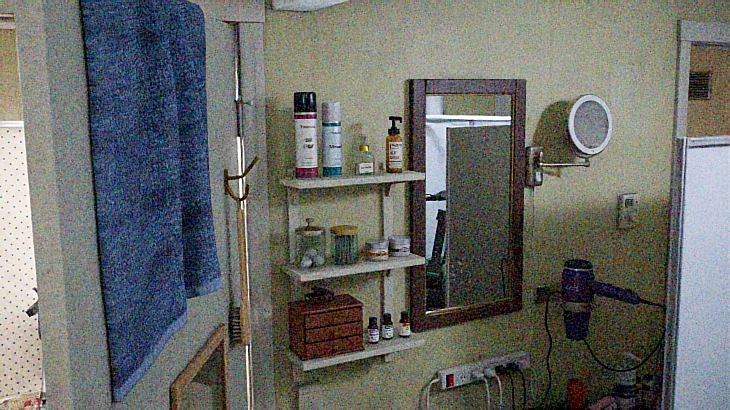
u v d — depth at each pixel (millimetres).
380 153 1909
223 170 1568
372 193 1913
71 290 846
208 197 1235
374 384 1992
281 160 1774
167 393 1188
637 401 2421
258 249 1757
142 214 1056
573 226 2290
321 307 1760
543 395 2318
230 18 1649
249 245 1748
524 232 2192
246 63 1687
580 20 2197
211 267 1247
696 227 1801
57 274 826
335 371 1925
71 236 846
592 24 2223
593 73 2251
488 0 2019
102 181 909
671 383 1798
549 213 2233
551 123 2191
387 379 2011
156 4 1078
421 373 2067
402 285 1996
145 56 1069
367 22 1842
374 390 1994
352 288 1919
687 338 1839
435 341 2077
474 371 2117
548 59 2154
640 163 2406
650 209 2459
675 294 1765
